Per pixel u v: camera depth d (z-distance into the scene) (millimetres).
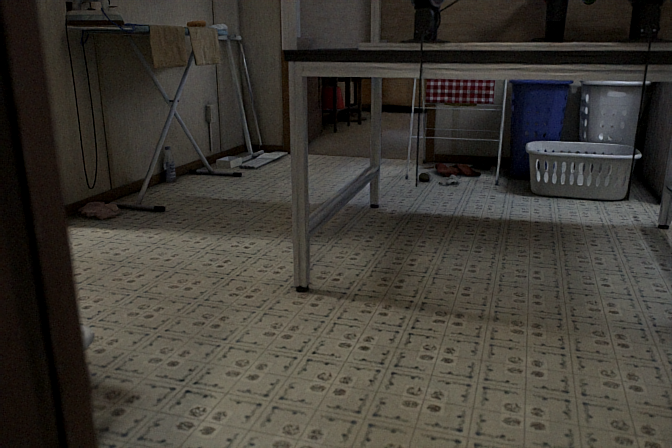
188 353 1637
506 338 1721
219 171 3834
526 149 3330
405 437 1289
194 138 3968
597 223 2823
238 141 4577
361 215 2951
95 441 699
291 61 1825
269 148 4620
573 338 1722
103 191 3152
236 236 2629
